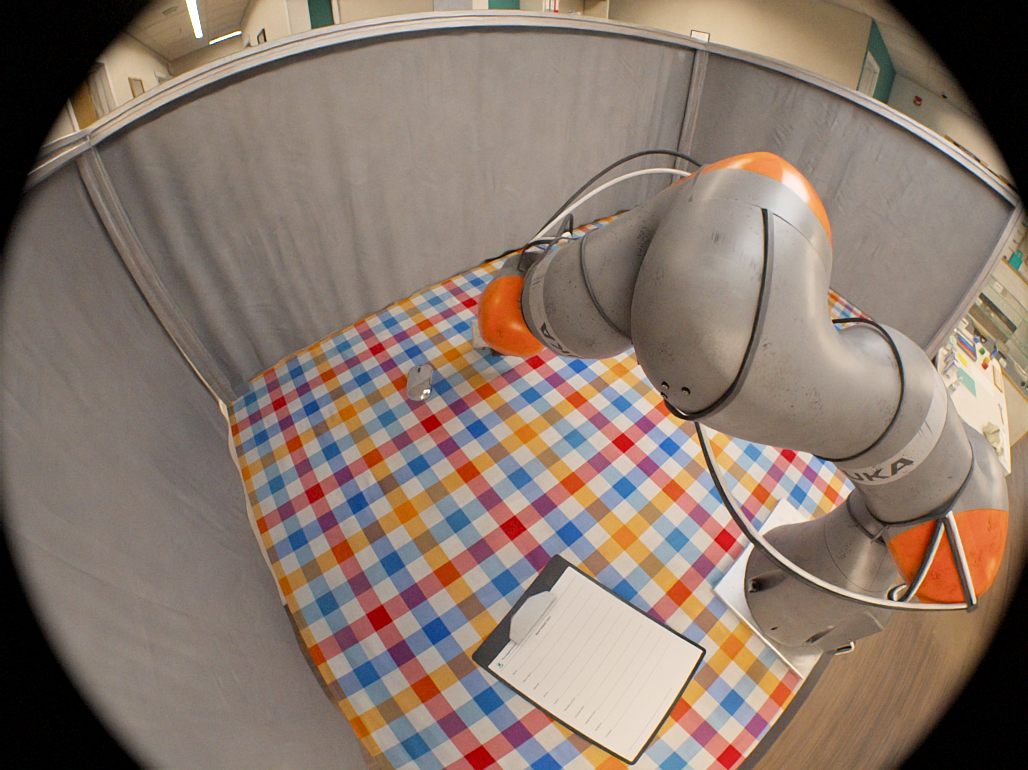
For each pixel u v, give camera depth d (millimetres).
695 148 1359
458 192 962
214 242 623
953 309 769
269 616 475
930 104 2517
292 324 887
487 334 549
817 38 1825
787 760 793
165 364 562
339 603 564
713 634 527
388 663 506
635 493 703
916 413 192
